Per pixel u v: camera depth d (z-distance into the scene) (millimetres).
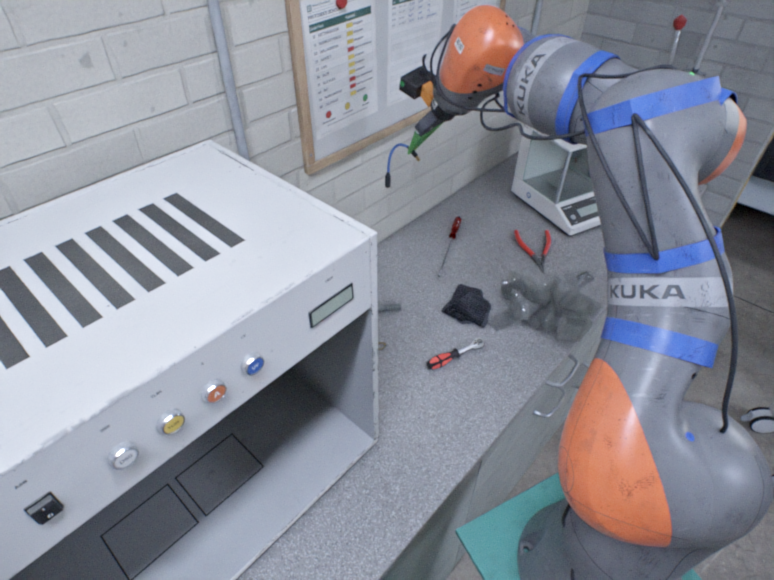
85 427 491
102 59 788
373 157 1394
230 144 1032
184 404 580
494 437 1096
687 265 563
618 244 606
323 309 697
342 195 1370
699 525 548
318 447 1052
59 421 485
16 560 503
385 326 1339
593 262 1537
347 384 1014
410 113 1408
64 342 559
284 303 632
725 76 1760
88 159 841
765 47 1648
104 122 833
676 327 566
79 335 566
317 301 682
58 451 481
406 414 1138
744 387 2288
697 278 563
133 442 548
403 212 1637
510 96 778
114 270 649
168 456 601
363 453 1050
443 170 1703
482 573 867
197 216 738
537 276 1489
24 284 628
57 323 579
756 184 3154
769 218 3277
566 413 2016
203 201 769
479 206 1763
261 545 908
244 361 620
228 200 771
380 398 1170
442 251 1575
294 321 664
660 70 571
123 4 775
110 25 775
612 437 573
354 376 972
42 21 710
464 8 1372
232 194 784
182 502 965
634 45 1905
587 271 1506
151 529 928
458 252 1572
